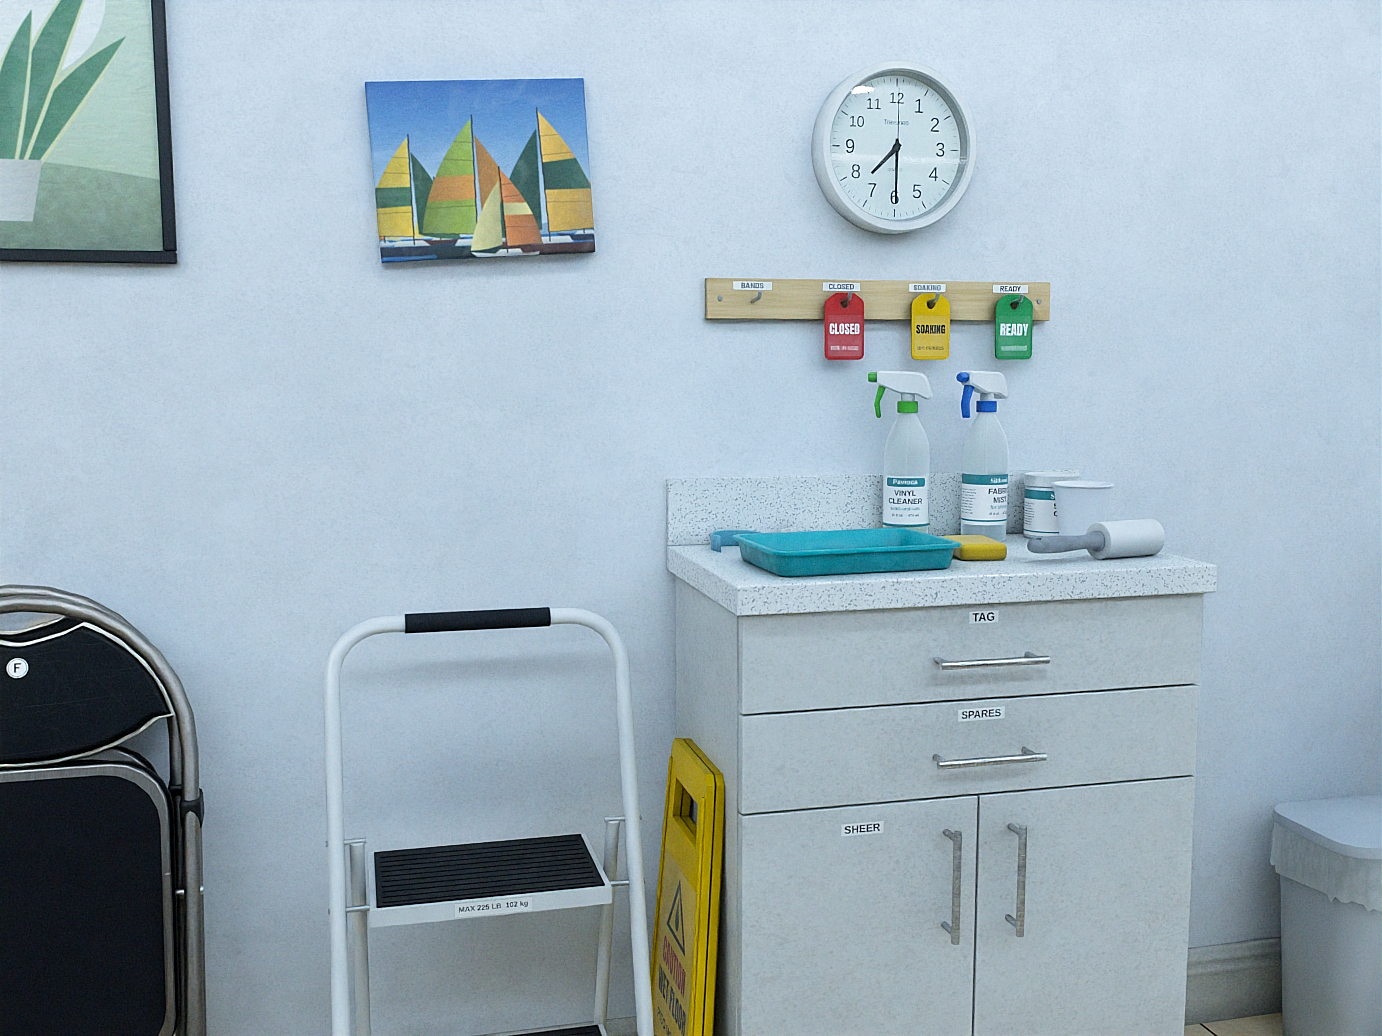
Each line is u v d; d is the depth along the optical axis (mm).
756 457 2048
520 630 1990
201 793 1793
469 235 1880
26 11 1729
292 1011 1973
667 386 2001
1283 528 2294
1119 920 1865
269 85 1817
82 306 1792
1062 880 1835
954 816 1783
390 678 1951
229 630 1888
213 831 1915
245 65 1806
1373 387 2305
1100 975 1868
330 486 1898
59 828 1715
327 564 1910
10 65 1732
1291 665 2330
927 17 2032
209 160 1809
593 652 2021
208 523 1864
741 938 1729
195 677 1884
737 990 1757
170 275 1814
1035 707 1794
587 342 1963
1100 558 1869
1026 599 1758
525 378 1948
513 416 1950
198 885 1761
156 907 1739
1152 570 1799
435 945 2014
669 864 1946
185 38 1784
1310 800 2282
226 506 1867
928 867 1782
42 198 1759
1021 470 2154
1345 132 2232
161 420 1833
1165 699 1842
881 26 2016
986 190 2088
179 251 1813
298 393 1873
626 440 1995
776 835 1723
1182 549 2250
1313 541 2311
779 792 1717
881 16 2014
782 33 1980
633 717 2048
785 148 2002
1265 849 2362
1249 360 2239
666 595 2038
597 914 2072
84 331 1796
